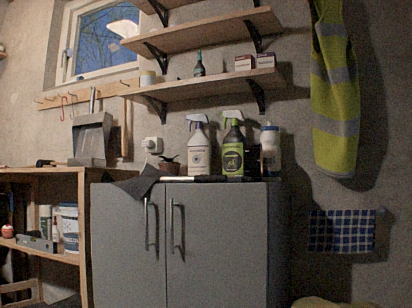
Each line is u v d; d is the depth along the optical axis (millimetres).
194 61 1472
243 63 1262
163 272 1051
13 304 1582
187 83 1240
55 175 1797
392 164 1087
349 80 1021
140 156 1549
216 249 981
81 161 1323
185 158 1445
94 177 1281
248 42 1368
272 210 977
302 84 1256
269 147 1185
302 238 1202
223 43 1418
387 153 1098
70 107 1791
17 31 2156
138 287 1088
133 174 1507
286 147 1262
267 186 943
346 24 1196
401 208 1057
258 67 1238
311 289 1165
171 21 1549
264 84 1239
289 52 1289
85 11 2016
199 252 1004
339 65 1023
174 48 1470
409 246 1028
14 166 1990
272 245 965
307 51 1257
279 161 1188
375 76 1137
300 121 1248
